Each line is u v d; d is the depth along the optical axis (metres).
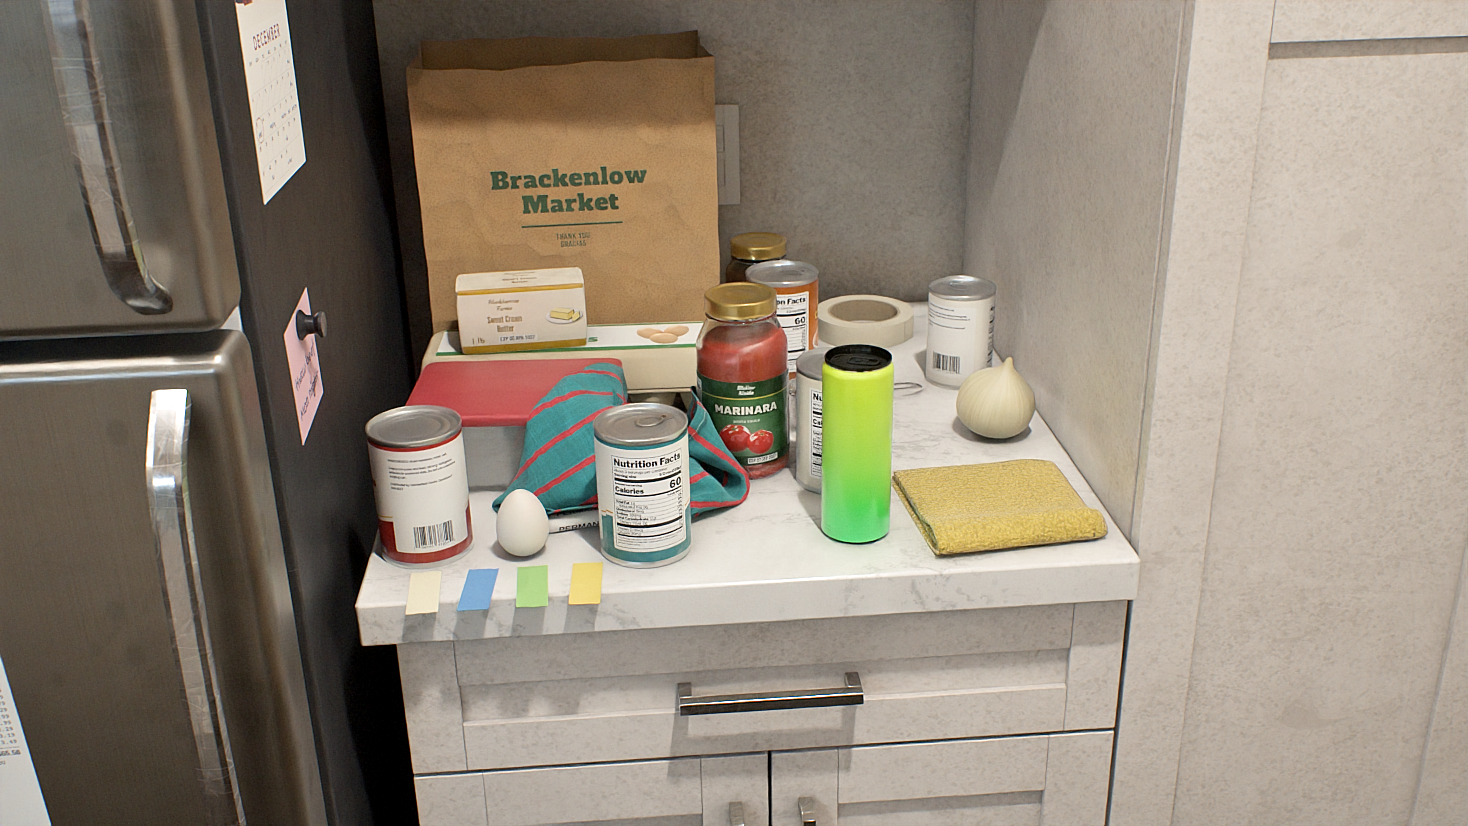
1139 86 1.122
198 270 0.880
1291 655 1.244
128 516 0.938
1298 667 1.250
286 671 1.007
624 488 1.141
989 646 1.208
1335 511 1.190
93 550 0.946
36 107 0.833
